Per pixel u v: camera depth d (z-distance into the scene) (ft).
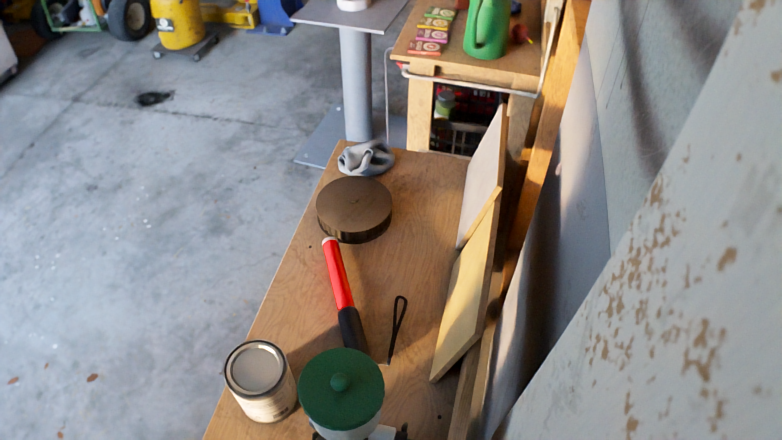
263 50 11.209
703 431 0.691
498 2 5.134
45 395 5.540
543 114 5.414
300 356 3.075
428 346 3.137
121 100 9.954
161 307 6.558
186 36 10.551
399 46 5.787
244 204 7.897
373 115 9.409
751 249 0.685
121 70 10.812
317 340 3.156
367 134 8.610
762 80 0.717
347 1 6.767
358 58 7.453
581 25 3.972
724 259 0.764
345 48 7.372
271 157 8.660
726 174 0.809
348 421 1.757
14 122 9.554
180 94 10.037
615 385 1.128
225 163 8.556
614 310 1.271
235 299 6.691
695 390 0.755
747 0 0.784
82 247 7.232
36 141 9.068
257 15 11.802
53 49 11.785
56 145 8.963
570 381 1.506
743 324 0.663
